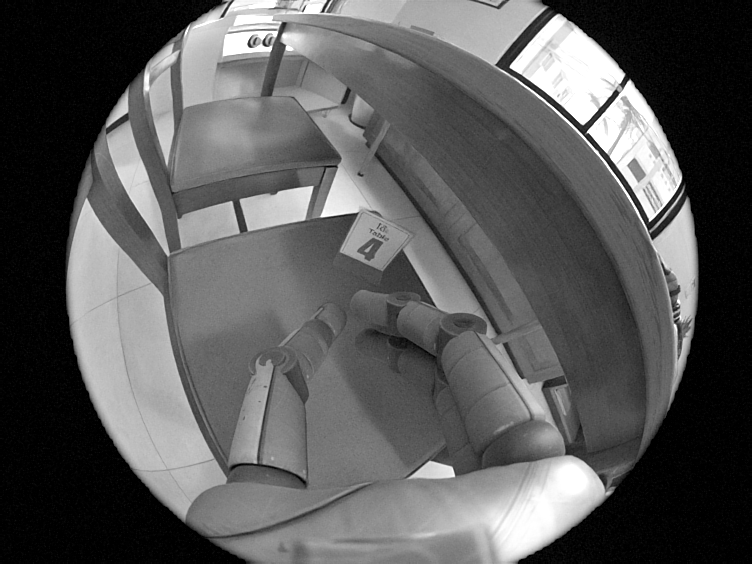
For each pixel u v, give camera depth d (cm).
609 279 9.7
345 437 21.4
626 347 8.8
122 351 34.5
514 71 83.4
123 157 54.1
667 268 17.6
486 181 15.2
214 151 31.9
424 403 27.7
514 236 14.8
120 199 10.0
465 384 5.2
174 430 34.6
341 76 23.4
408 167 116.0
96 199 6.4
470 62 8.6
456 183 17.3
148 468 18.6
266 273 27.5
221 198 36.8
